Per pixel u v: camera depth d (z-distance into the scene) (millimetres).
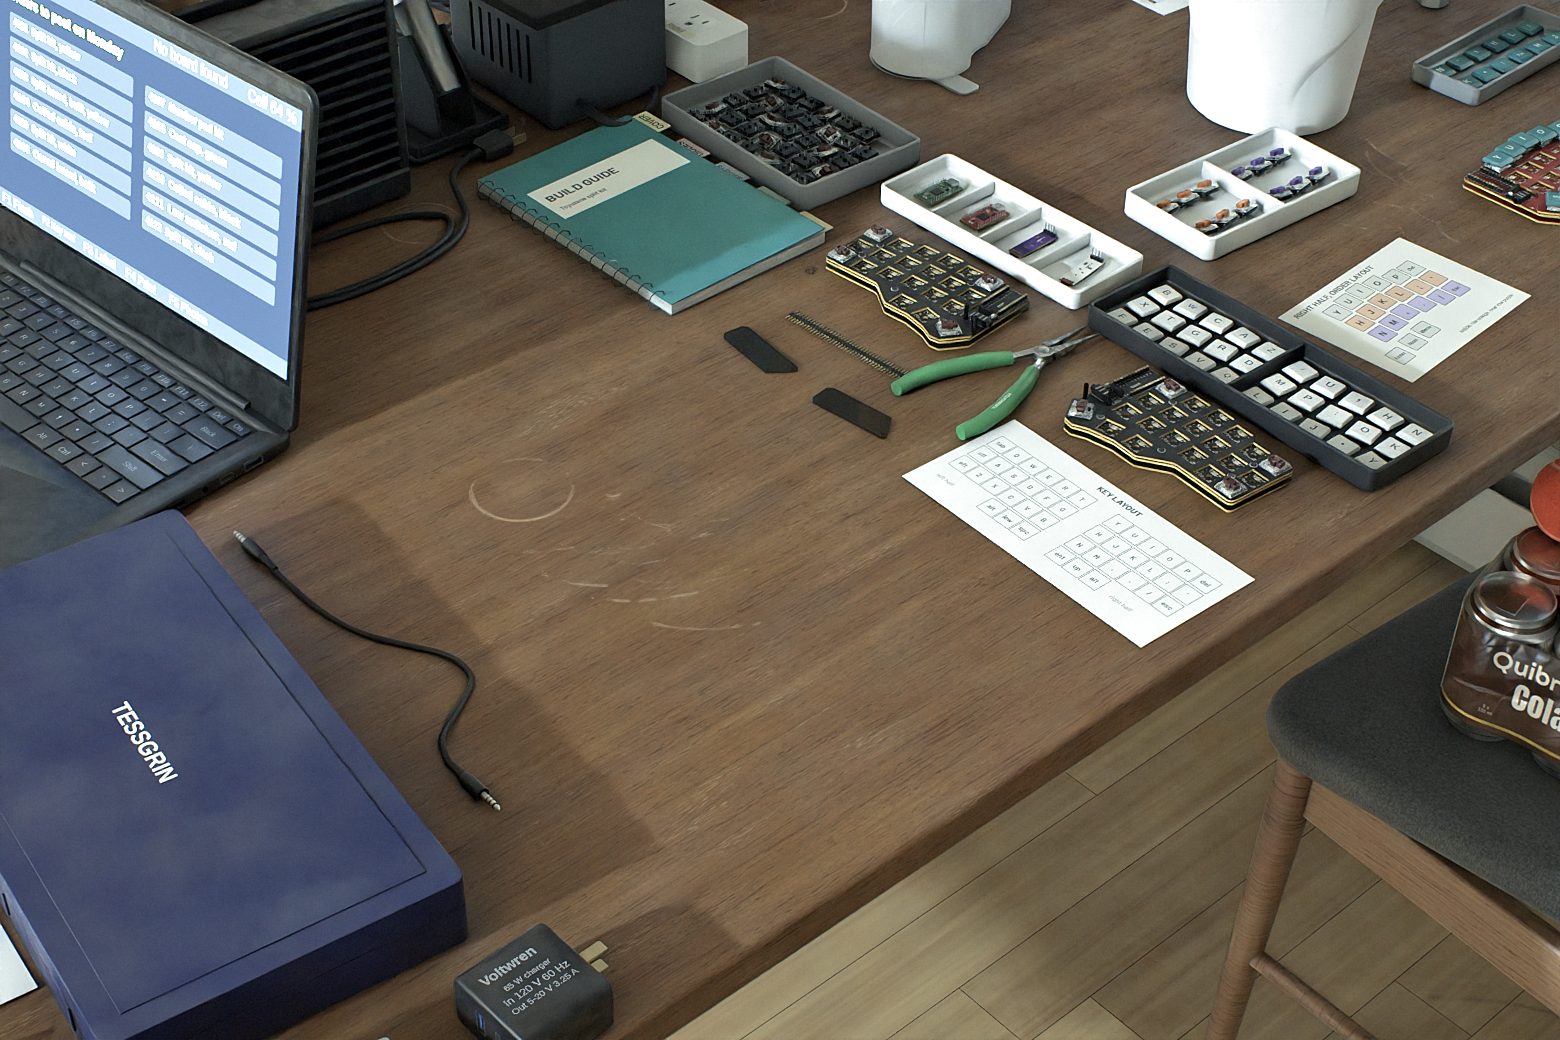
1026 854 2174
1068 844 2185
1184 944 2089
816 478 1394
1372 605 2467
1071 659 1269
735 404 1453
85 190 1472
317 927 1054
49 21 1444
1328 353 1477
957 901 2126
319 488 1379
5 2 1471
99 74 1425
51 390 1432
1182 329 1521
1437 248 1613
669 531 1352
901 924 2103
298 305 1360
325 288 1552
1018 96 1779
